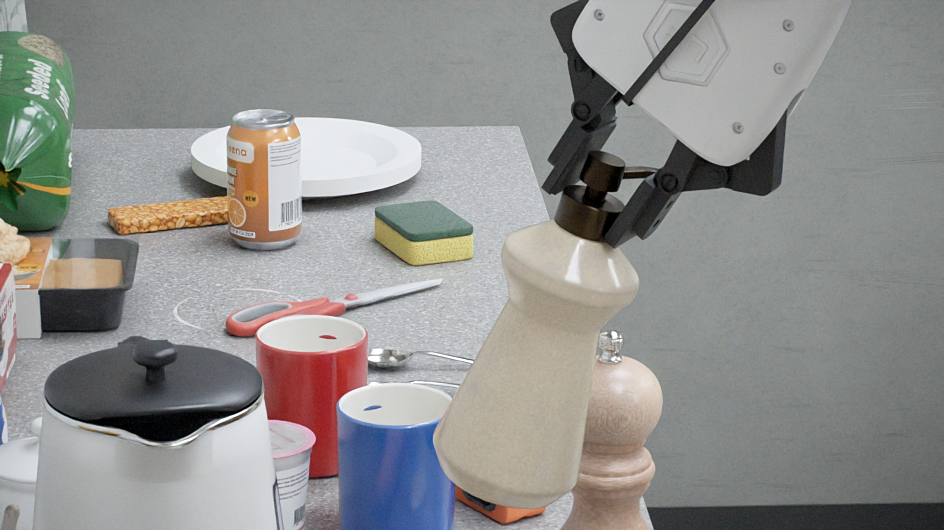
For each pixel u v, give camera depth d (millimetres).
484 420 1296
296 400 1879
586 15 1233
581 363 1293
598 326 1289
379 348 2156
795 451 3864
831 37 1203
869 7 3666
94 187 2570
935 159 3741
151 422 1438
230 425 1437
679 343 3799
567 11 1261
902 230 3770
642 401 1535
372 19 3623
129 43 3610
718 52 1204
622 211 1266
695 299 3781
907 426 3864
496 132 2772
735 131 1214
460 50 3645
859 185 3745
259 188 2366
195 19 3606
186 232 2440
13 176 2364
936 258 3786
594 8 1230
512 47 3649
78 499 1434
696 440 3848
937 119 3723
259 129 2356
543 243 1276
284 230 2384
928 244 3779
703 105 1215
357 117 3664
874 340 3819
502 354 1293
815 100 3702
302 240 2421
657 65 1218
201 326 2201
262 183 2364
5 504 1729
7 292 2074
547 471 1300
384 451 1744
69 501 1439
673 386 3819
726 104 1210
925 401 3853
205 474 1429
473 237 2435
